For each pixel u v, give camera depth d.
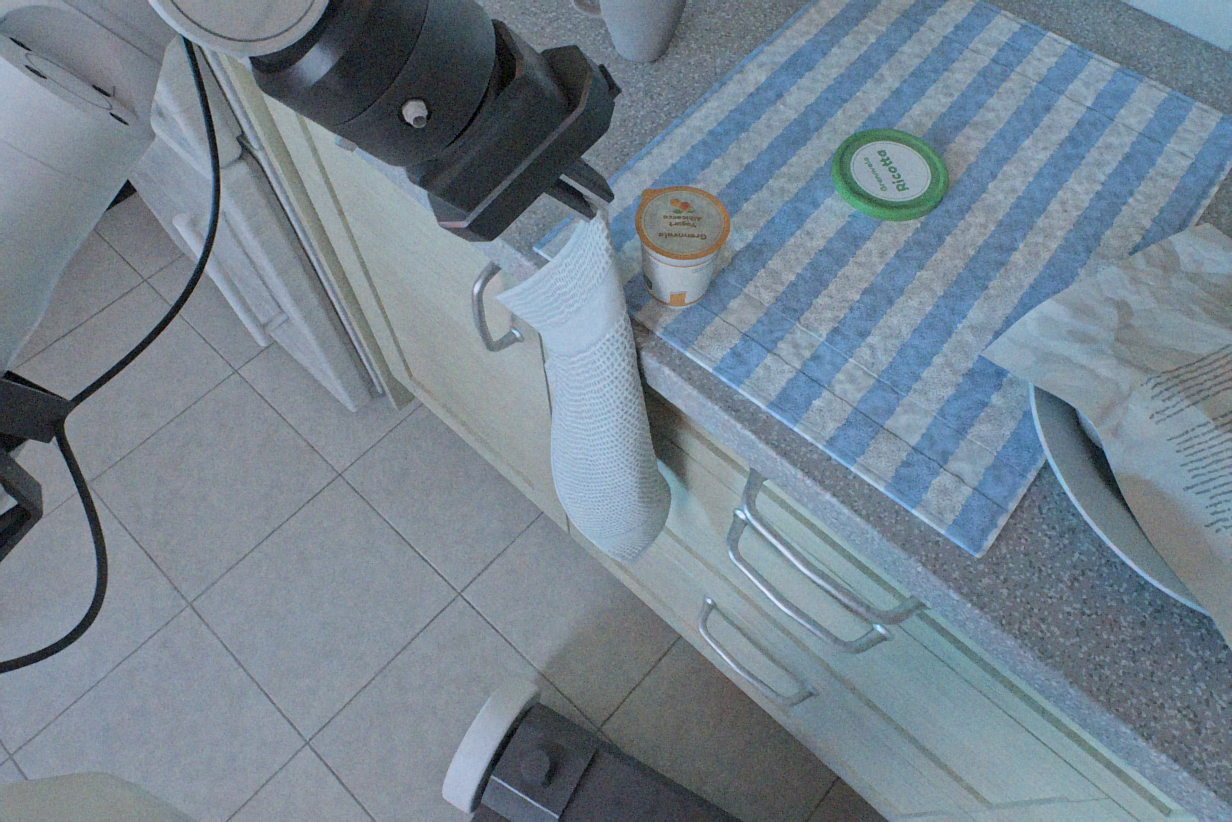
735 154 0.682
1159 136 0.698
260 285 1.290
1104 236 0.645
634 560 0.867
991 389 0.579
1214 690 0.488
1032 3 0.785
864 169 0.665
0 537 0.352
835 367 0.586
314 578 1.442
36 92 0.284
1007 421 0.567
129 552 1.461
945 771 0.861
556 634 1.401
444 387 1.309
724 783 1.294
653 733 1.328
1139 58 0.750
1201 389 0.499
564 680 1.366
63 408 0.364
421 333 1.184
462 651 1.386
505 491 1.522
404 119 0.362
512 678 1.223
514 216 0.456
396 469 1.541
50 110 0.288
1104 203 0.662
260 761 1.303
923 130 0.698
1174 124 0.705
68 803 0.080
